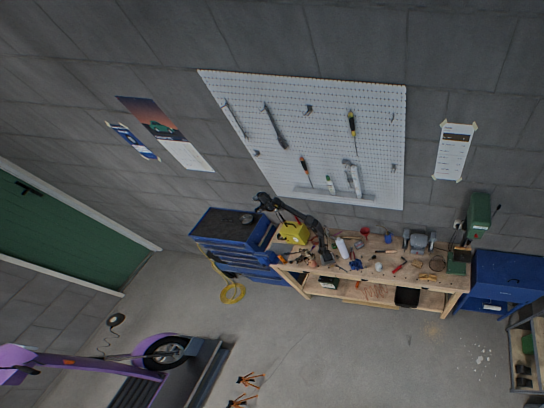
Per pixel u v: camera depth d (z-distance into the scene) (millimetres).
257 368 2241
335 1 755
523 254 1868
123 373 1496
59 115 1322
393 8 750
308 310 2538
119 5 845
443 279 1699
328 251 1686
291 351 2322
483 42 790
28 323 1979
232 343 2356
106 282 2527
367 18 779
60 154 1617
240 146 1328
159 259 2851
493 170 1225
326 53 881
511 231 1639
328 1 757
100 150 1524
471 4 717
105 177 1776
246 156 1387
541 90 885
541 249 1774
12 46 1026
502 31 760
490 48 801
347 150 1229
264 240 1938
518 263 1783
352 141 1177
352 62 895
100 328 2422
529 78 858
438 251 1823
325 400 2110
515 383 2098
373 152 1216
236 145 1326
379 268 1678
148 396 1695
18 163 1780
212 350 2130
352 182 1426
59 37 967
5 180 1833
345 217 1779
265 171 1452
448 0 717
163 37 913
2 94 1253
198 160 1473
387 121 1061
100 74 1079
